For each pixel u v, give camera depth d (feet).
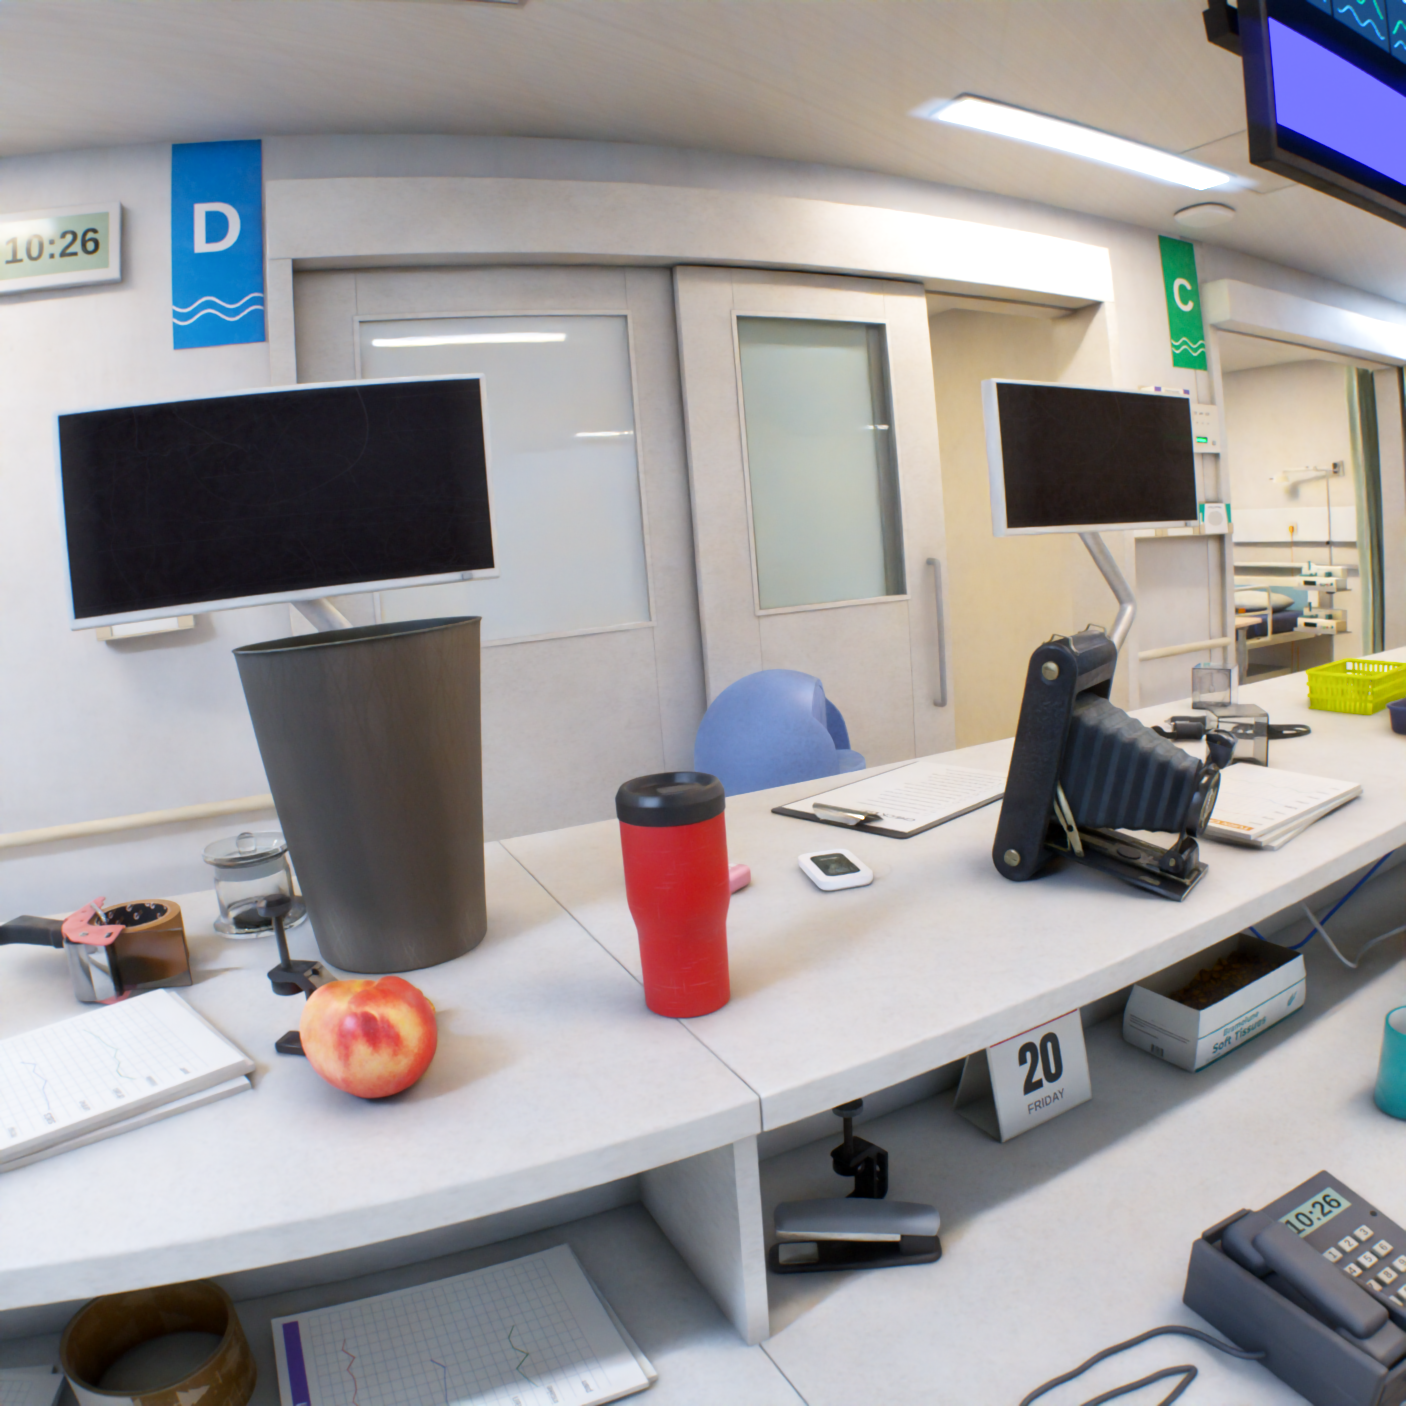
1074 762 2.976
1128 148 8.754
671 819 2.300
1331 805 3.328
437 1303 2.365
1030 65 7.109
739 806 4.388
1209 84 7.177
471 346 8.173
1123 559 11.171
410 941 2.771
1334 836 3.102
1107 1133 2.933
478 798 2.997
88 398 6.941
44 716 7.055
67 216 6.539
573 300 8.457
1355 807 3.375
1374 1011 3.323
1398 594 15.455
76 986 2.543
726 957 2.460
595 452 8.751
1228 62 6.708
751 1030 2.311
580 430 8.670
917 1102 3.307
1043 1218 2.568
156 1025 2.305
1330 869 2.908
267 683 2.522
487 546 3.543
